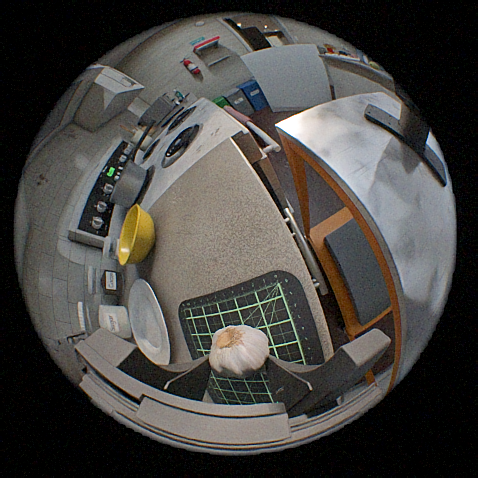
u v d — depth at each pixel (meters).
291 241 0.128
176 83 1.076
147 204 0.353
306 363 0.080
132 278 0.296
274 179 0.390
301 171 0.265
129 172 0.343
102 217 0.371
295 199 1.055
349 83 0.297
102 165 0.408
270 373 0.069
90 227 0.309
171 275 0.206
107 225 0.384
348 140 0.110
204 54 0.689
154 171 0.410
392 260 0.068
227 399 0.094
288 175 1.137
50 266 0.130
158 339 0.185
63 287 0.162
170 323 0.184
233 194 0.181
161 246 0.241
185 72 0.937
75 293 0.203
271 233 0.141
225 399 0.095
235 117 0.524
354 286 0.462
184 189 0.248
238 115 0.486
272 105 1.336
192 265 0.186
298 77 0.709
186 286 0.183
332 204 0.884
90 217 0.317
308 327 0.094
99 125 0.401
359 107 0.096
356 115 0.101
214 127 0.284
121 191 0.343
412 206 0.055
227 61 0.898
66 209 0.246
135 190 0.382
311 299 0.104
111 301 0.328
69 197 0.264
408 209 0.059
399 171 0.066
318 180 0.980
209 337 0.140
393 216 0.072
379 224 0.082
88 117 0.253
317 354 0.079
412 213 0.055
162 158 0.409
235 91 1.273
